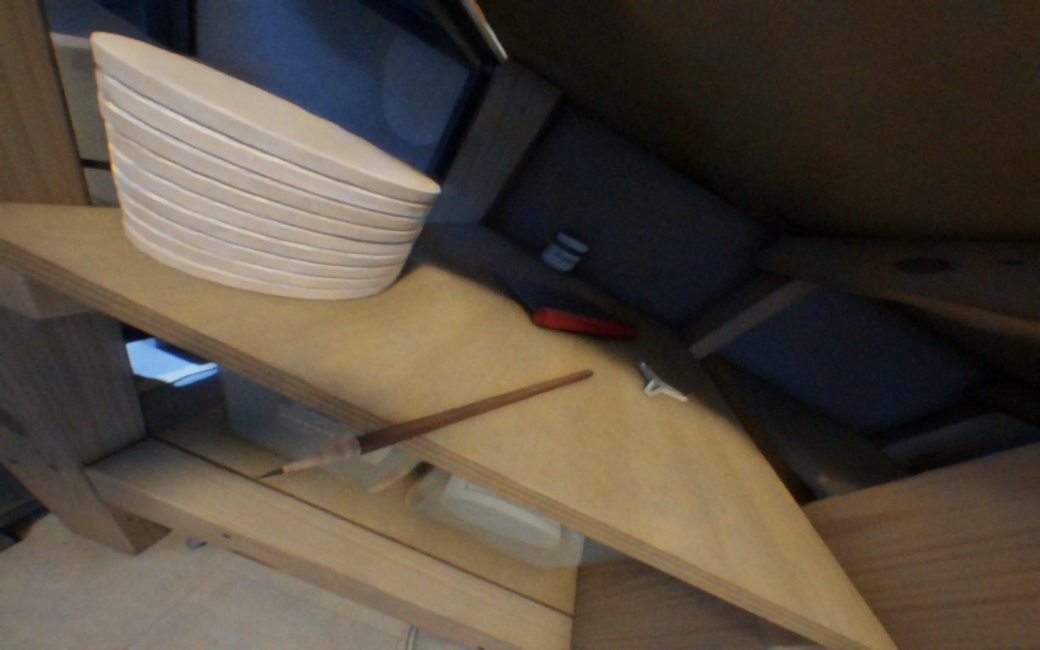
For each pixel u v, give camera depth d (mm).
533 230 507
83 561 362
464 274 258
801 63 153
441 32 386
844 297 469
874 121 161
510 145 414
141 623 347
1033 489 137
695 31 171
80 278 94
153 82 77
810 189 268
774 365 556
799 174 254
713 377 429
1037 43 98
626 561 278
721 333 453
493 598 262
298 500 253
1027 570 124
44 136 98
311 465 77
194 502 221
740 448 236
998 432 503
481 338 181
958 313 194
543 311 235
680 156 367
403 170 139
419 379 127
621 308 474
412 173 145
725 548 133
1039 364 358
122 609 348
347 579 233
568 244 440
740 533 147
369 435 89
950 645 125
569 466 128
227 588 398
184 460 238
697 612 204
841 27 126
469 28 325
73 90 187
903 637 135
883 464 460
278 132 88
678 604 217
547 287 348
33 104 93
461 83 423
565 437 142
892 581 149
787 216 358
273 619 395
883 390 541
